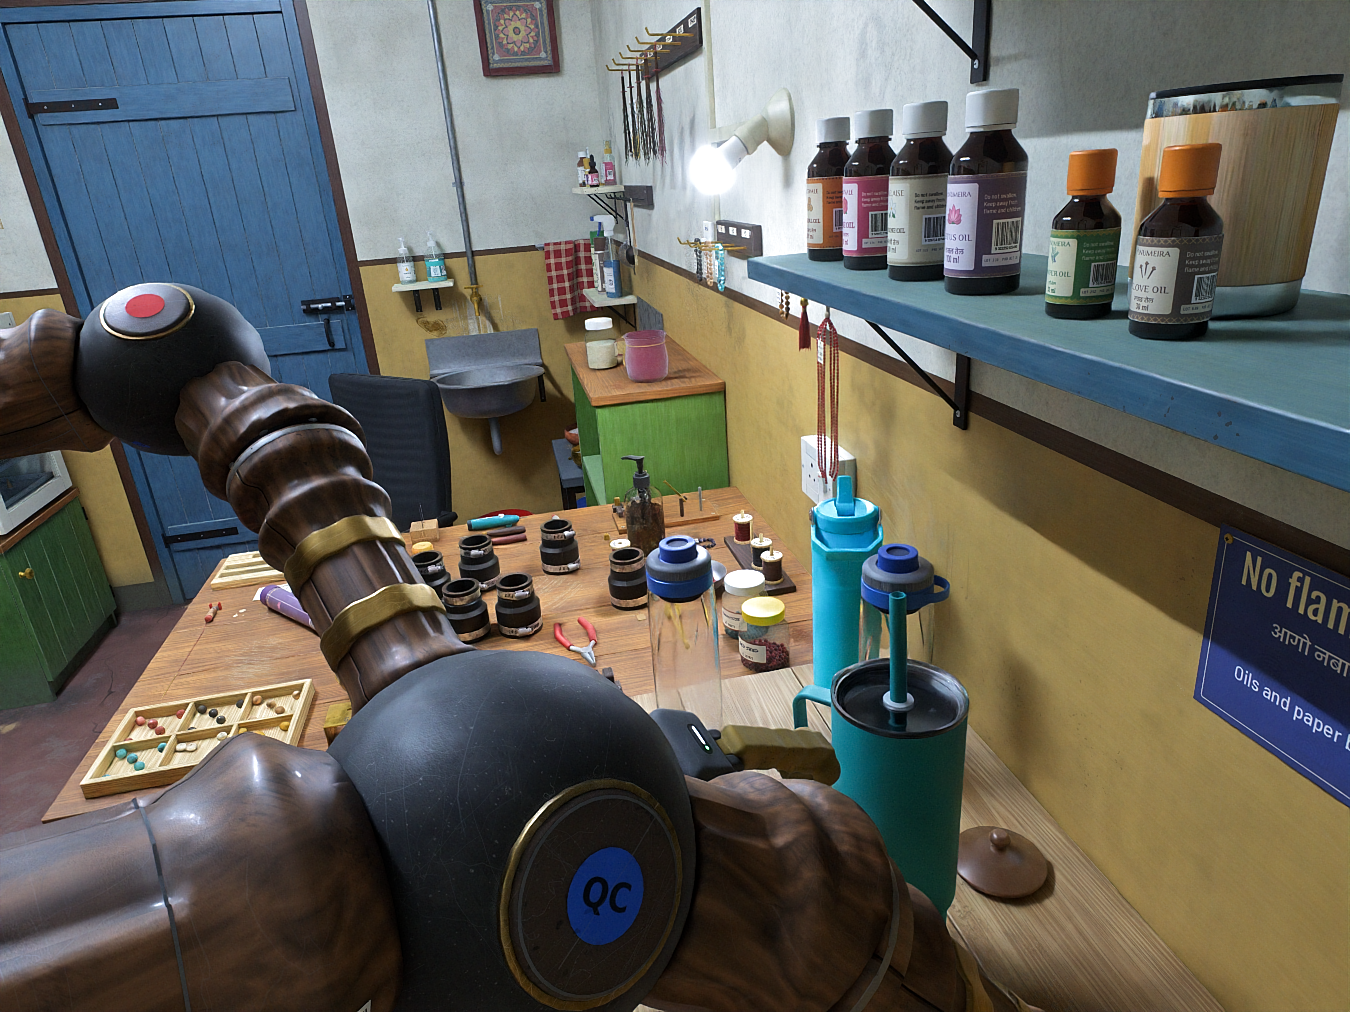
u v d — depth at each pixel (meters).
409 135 2.949
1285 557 0.517
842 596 0.955
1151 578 0.637
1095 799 0.744
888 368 1.028
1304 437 0.274
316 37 2.795
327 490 0.398
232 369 0.439
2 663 2.661
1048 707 0.796
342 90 2.861
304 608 0.400
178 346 0.430
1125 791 0.703
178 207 2.894
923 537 1.000
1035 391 0.746
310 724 1.127
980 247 0.524
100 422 0.447
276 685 1.182
